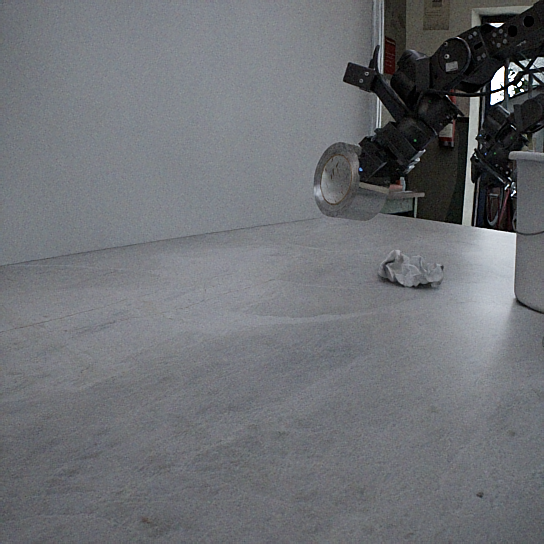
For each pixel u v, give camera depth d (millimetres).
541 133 7950
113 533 307
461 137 3254
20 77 972
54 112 1055
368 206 772
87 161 1148
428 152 3442
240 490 366
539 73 7040
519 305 861
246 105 1517
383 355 635
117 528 312
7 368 542
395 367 599
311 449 425
